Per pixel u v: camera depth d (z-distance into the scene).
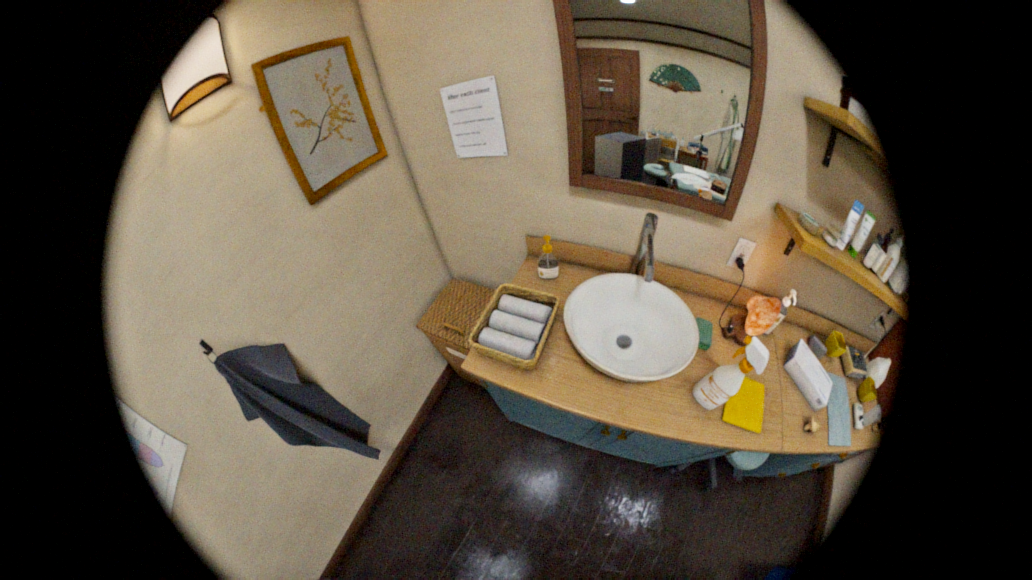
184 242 0.207
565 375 0.604
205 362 0.287
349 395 0.843
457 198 0.908
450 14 0.352
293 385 0.587
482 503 0.998
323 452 0.704
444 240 1.148
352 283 0.792
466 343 1.010
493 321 0.693
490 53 0.436
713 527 0.550
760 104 0.201
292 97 0.350
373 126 0.643
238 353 0.385
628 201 0.615
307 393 0.645
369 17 0.362
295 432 0.551
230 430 0.332
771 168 0.294
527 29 0.353
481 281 1.269
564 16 0.281
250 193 0.366
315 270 0.637
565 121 0.525
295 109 0.380
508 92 0.517
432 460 1.198
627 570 0.563
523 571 0.681
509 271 1.106
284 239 0.510
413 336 1.180
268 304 0.494
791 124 0.179
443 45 0.441
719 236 0.520
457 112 0.615
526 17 0.325
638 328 0.633
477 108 0.584
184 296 0.225
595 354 0.579
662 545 0.608
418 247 1.075
